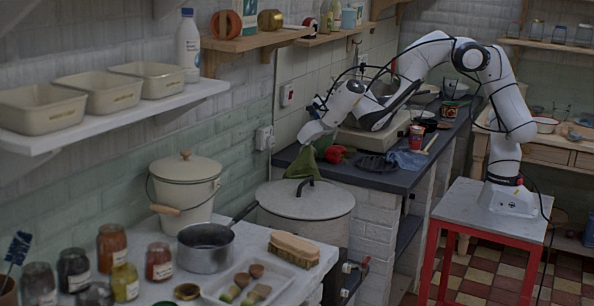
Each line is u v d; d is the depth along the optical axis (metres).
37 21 1.315
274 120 2.489
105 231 1.524
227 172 2.231
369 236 2.441
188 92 1.570
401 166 2.499
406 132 2.929
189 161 1.701
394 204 2.355
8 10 1.134
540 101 3.723
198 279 1.514
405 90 2.073
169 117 1.735
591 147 3.093
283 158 2.520
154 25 1.680
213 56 1.918
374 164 2.520
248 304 1.370
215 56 1.915
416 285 3.204
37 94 1.303
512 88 2.110
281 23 2.106
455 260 3.565
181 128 1.905
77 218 1.554
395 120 2.893
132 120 1.359
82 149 1.520
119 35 1.560
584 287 3.356
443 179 3.454
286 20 2.429
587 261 3.653
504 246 3.786
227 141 2.184
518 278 3.413
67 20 1.395
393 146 2.769
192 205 1.669
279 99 2.493
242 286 1.468
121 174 1.678
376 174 2.409
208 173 1.663
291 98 2.525
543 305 3.160
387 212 2.377
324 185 2.194
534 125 2.092
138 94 1.396
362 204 2.418
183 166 1.670
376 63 3.650
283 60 2.452
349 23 2.889
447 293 3.214
